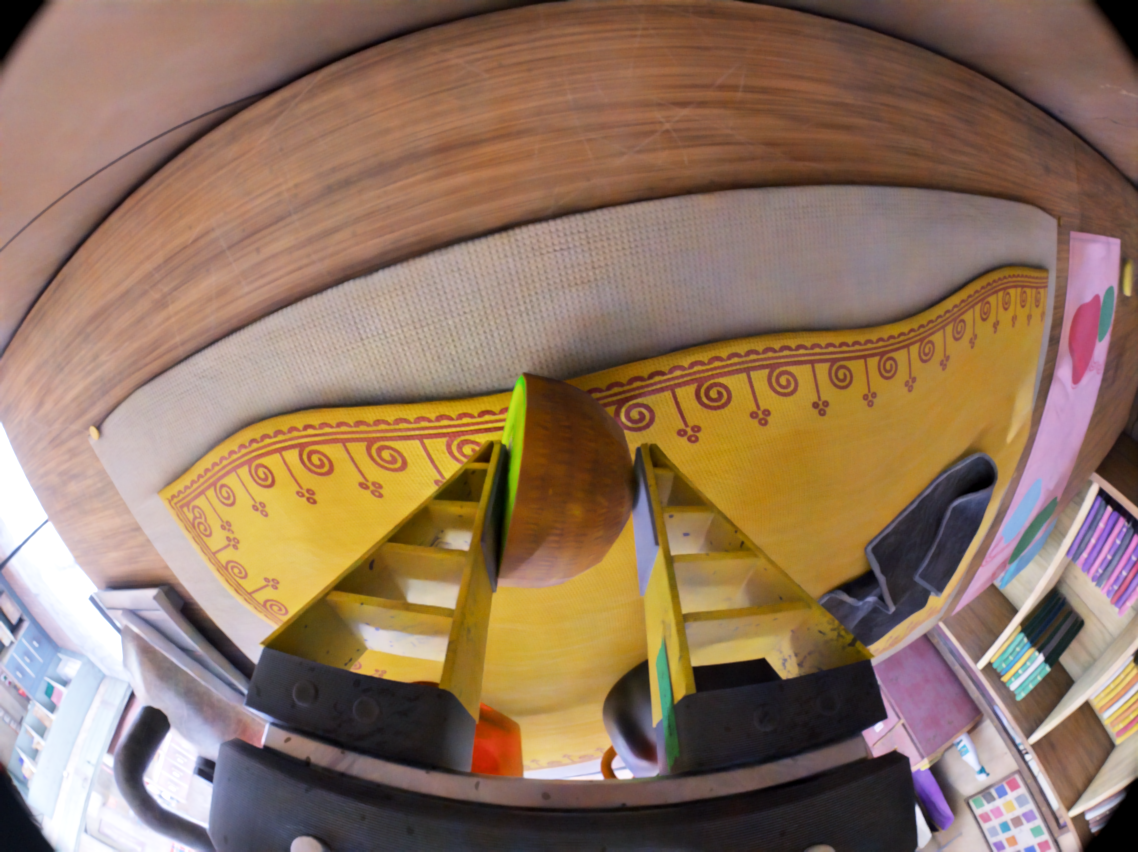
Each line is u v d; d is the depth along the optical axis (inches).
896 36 3.67
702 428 5.66
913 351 5.60
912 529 7.64
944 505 7.66
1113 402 10.68
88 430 4.58
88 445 4.70
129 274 3.77
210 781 5.55
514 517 3.24
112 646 56.89
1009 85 3.57
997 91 3.66
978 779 25.30
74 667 53.57
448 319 4.76
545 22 3.50
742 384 5.42
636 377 5.17
